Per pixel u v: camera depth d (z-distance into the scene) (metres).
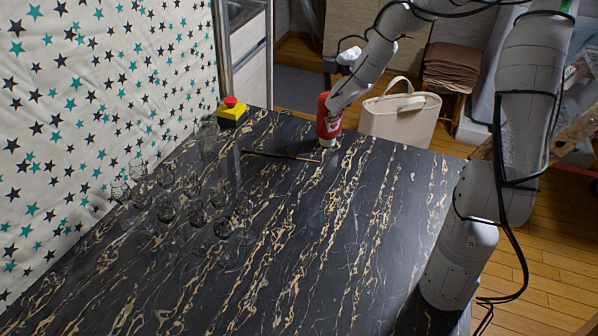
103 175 0.879
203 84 1.172
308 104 2.838
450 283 0.717
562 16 0.594
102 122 0.835
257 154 1.116
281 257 0.849
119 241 0.862
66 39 0.703
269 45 1.810
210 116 1.252
